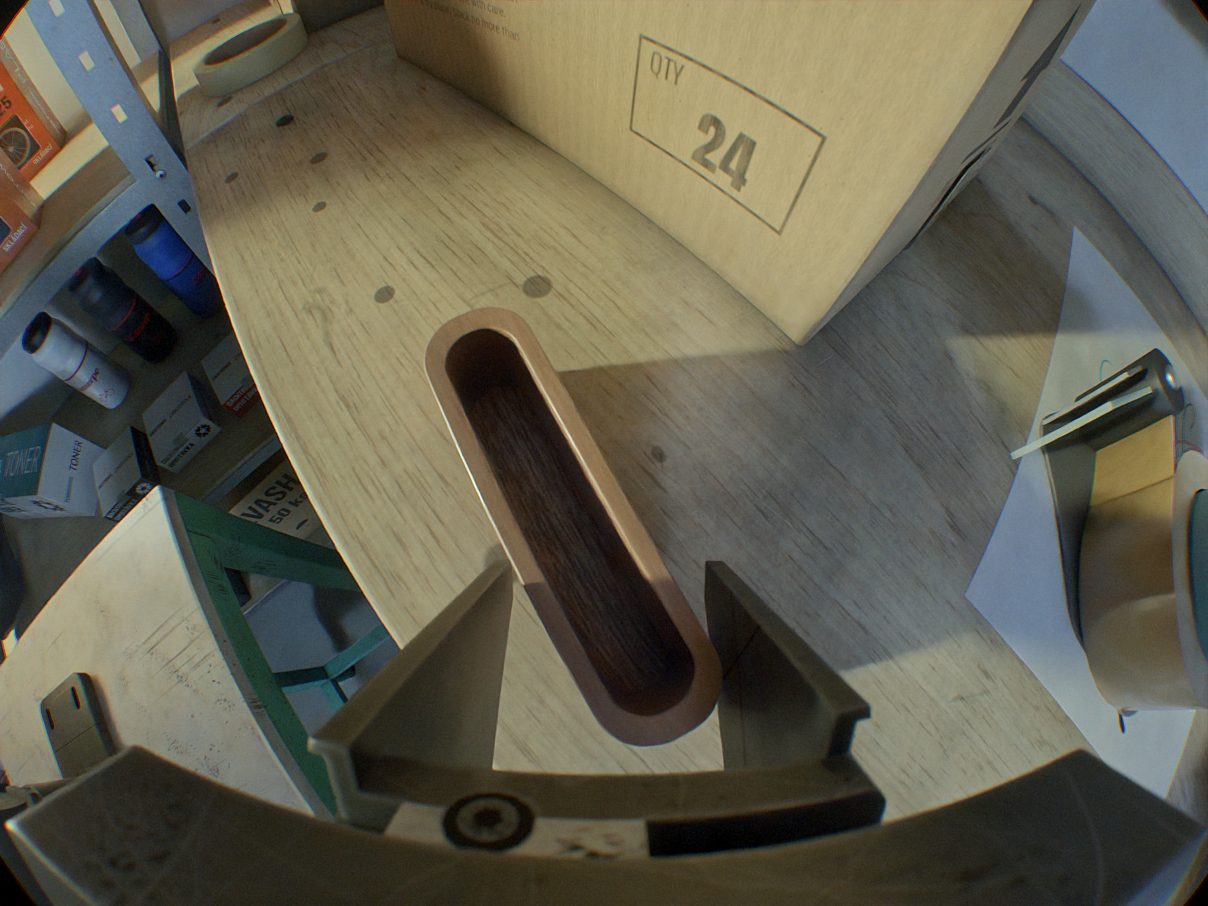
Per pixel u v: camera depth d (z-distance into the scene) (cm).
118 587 19.2
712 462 14.8
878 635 13.1
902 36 6.6
